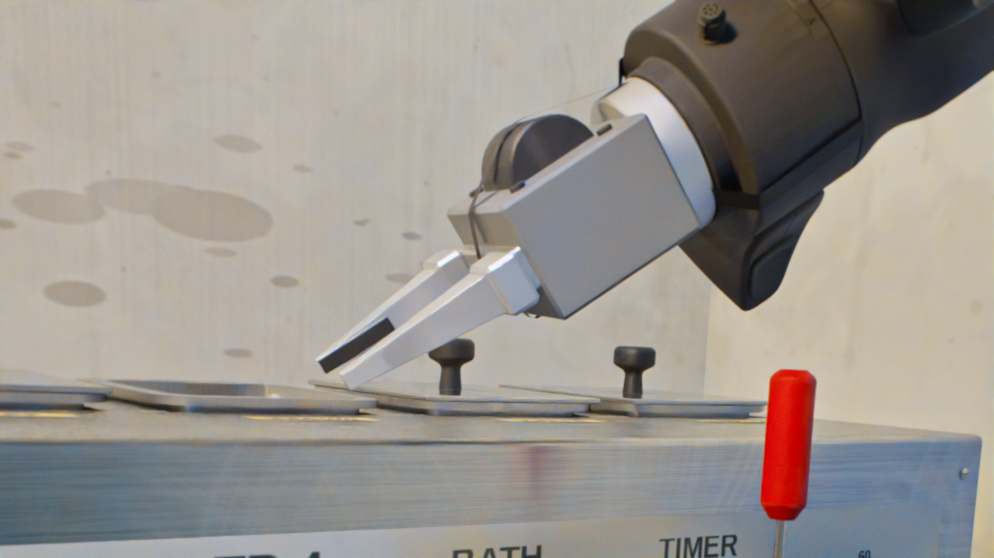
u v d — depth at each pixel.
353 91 0.943
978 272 0.937
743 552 0.645
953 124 0.949
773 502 0.528
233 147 0.902
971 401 0.946
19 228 0.837
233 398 0.618
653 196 0.485
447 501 0.546
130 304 0.880
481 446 0.552
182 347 0.903
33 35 0.826
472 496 0.553
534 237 0.474
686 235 0.491
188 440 0.484
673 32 0.492
